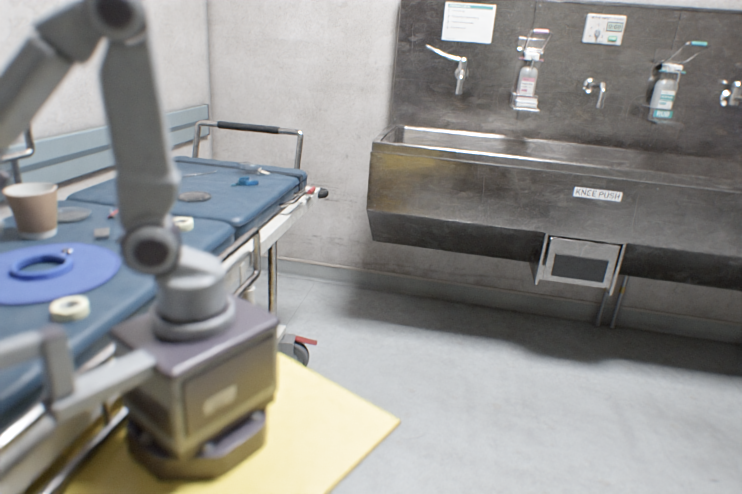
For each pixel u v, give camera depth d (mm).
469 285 2607
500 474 1573
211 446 750
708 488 1573
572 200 1822
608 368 2164
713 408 1952
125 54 584
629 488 1553
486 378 2041
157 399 693
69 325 813
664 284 2415
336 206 2599
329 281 2754
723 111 2037
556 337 2379
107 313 860
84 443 795
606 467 1628
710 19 1934
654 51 2009
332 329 2308
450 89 2214
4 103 552
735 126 2048
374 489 1487
